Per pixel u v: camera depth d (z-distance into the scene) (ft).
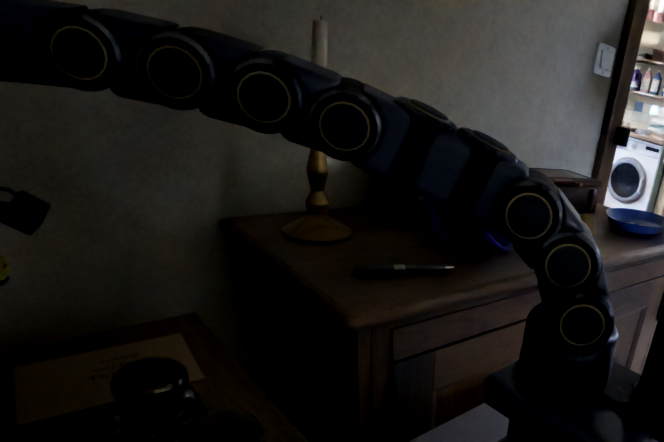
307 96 1.035
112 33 0.815
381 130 1.140
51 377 1.346
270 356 2.563
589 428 1.524
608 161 4.788
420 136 1.191
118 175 1.883
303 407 2.452
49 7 0.754
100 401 1.323
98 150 1.783
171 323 1.774
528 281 2.456
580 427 1.521
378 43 2.590
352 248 2.268
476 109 3.364
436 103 3.083
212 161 2.182
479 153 1.254
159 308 2.251
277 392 2.646
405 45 2.724
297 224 2.232
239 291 2.569
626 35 4.193
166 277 2.223
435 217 2.476
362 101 1.078
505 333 2.609
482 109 3.406
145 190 1.996
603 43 4.056
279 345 2.434
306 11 2.213
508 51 3.346
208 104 0.961
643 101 16.561
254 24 2.058
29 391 1.270
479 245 2.698
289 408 2.591
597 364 1.568
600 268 1.441
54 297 1.852
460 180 1.284
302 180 2.602
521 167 1.322
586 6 3.731
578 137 4.407
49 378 1.340
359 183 2.901
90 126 1.724
